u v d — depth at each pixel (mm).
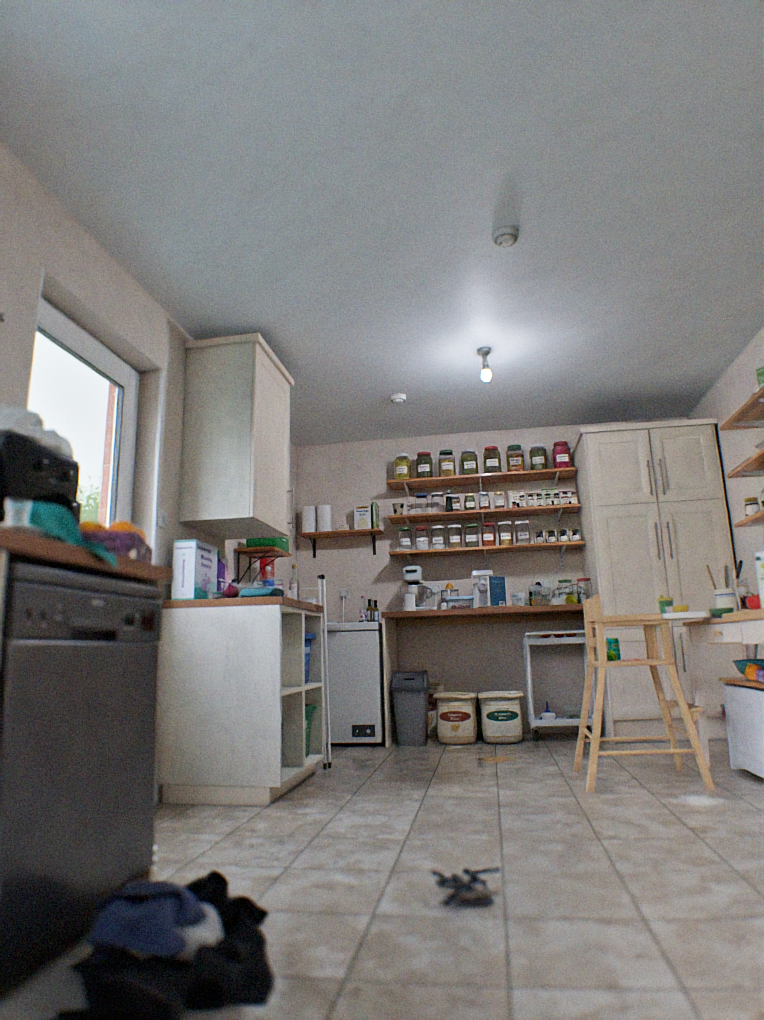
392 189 2391
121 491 2906
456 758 3752
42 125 2006
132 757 1586
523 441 5129
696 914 1462
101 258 2643
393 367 3959
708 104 1999
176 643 2936
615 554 4269
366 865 1929
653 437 4382
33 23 1652
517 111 2033
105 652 1507
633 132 2123
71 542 1500
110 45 1739
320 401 4470
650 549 4235
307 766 3143
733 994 1105
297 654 3197
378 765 3607
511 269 2939
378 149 2188
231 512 3174
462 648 4874
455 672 4845
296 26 1715
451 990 1186
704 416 4565
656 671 3194
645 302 3249
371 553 5144
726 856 1845
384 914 1558
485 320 3407
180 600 2976
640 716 4029
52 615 1321
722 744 3785
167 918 1224
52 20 1648
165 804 2763
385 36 1755
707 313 3366
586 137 2146
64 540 1455
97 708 1458
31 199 2206
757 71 1866
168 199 2396
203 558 3115
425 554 4912
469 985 1203
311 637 3484
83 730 1399
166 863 1972
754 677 2856
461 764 3555
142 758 1632
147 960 1173
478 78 1904
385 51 1804
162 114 1996
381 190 2395
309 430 5056
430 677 4868
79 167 2203
